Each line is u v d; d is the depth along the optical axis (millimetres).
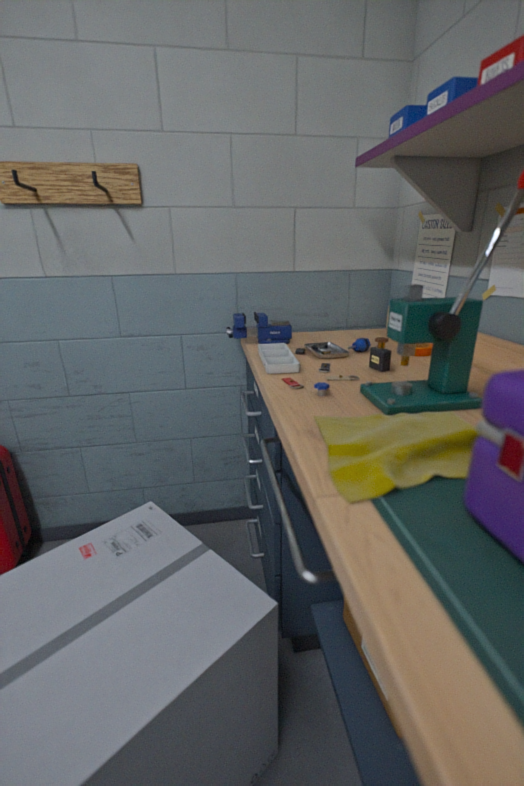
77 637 747
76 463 1624
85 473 1646
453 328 718
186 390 1589
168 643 733
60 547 973
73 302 1408
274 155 1346
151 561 927
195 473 1729
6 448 1509
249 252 1443
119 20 1159
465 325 766
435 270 1255
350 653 1007
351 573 400
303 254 1475
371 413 781
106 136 1252
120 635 750
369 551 428
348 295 1558
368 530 460
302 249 1469
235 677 765
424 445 588
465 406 786
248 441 1715
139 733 603
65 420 1554
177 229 1378
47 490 1646
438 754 257
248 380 1456
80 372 1498
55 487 1647
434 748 260
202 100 1259
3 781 545
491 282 1014
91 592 845
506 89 571
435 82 1197
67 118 1220
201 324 1506
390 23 1266
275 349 1249
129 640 740
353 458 613
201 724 719
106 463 1645
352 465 566
